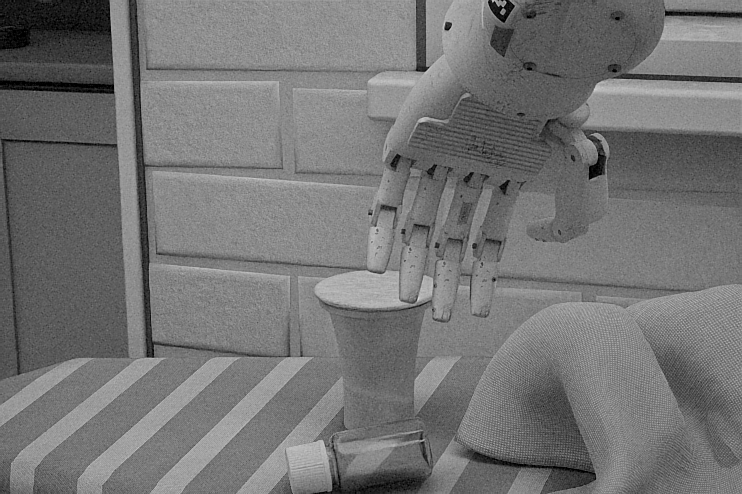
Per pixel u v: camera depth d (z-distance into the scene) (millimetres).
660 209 1236
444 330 1302
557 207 907
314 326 1331
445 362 1238
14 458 1084
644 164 1230
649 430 966
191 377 1215
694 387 1016
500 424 1054
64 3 2675
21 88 2460
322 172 1300
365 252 1306
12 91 2452
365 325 1078
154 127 1326
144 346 1371
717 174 1218
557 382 1013
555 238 927
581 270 1263
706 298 1027
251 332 1348
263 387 1194
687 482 992
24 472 1073
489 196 1267
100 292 2504
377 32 1260
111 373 1225
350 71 1274
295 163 1304
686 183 1226
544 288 1276
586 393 964
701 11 1291
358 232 1304
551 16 754
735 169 1214
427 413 1142
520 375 1041
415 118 895
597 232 1252
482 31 794
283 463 1066
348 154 1290
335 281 1112
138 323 1365
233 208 1326
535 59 781
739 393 995
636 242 1247
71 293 2517
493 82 814
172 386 1198
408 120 901
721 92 1163
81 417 1145
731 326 1014
